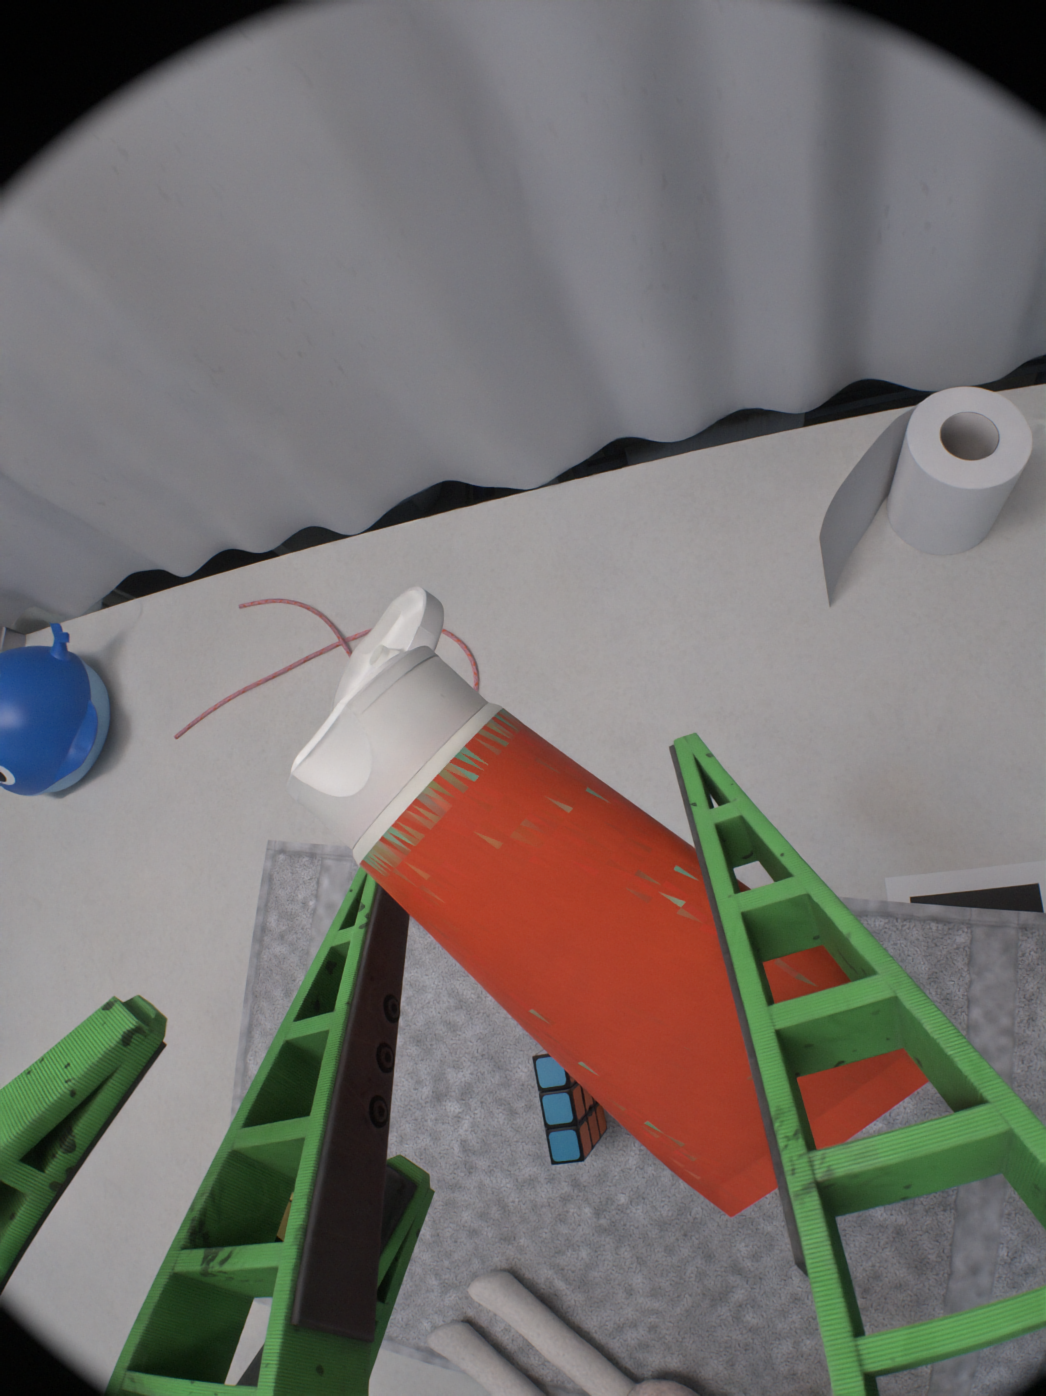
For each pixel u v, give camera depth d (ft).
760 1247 1.180
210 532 1.840
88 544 1.857
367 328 1.231
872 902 1.264
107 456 1.472
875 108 0.897
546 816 0.332
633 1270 1.230
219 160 0.897
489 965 0.354
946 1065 0.213
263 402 1.359
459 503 3.651
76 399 1.262
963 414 1.178
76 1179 1.633
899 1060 0.377
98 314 1.067
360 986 0.340
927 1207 1.119
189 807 1.773
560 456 1.623
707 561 1.520
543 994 0.356
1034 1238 1.054
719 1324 1.165
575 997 0.354
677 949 0.347
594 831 0.339
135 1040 0.235
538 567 1.637
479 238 1.065
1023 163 0.905
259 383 1.322
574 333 1.327
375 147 0.876
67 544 1.837
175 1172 1.555
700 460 1.580
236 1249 0.252
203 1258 0.253
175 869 1.743
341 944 0.368
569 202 1.042
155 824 1.795
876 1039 0.250
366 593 1.762
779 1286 1.155
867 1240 1.134
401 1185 0.344
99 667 1.993
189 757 1.810
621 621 1.546
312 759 0.330
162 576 3.982
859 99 0.872
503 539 1.682
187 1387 0.211
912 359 1.396
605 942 0.342
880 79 0.847
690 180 1.010
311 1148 0.276
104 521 1.662
